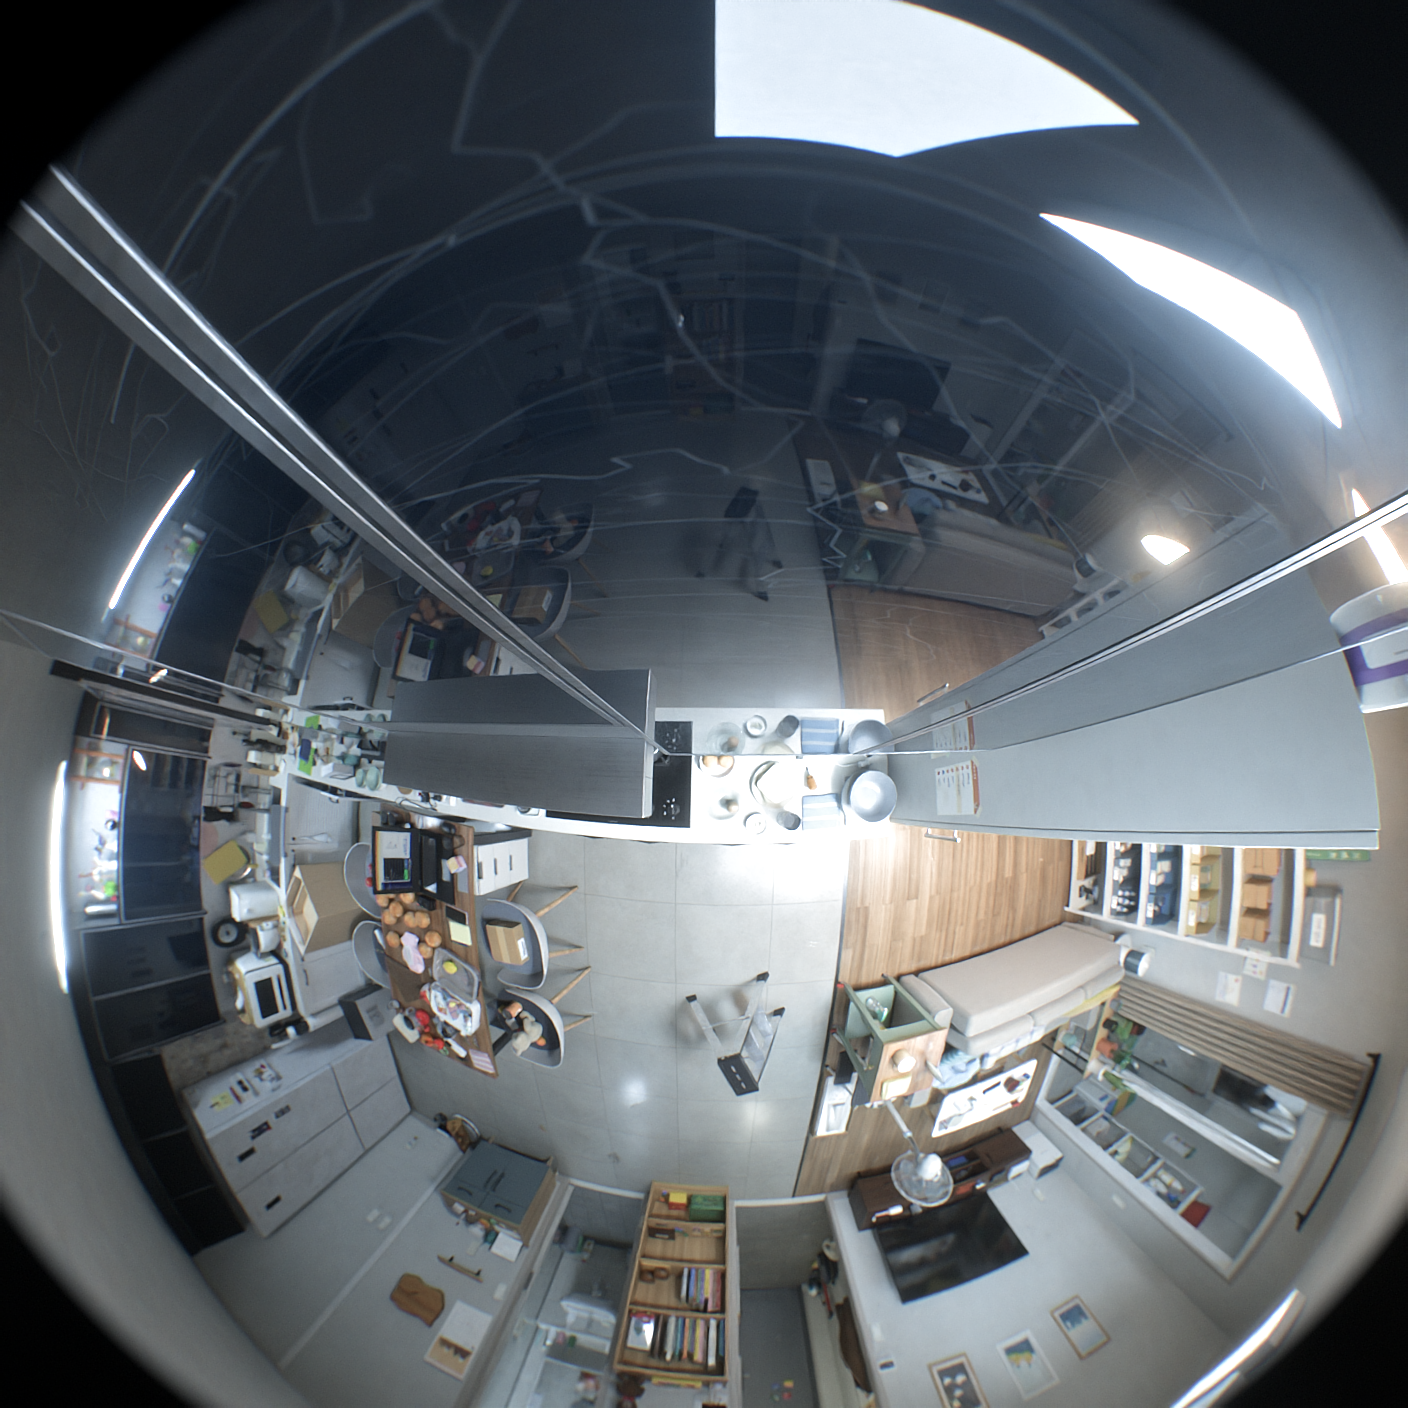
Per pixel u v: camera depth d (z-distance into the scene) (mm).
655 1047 1642
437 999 1033
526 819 1238
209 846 741
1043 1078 1137
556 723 377
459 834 1319
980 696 233
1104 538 53
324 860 1610
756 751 581
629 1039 1662
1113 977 802
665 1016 1707
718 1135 1385
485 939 1412
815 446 59
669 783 1240
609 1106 1485
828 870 1897
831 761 1235
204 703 417
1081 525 54
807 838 1177
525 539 89
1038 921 1625
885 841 1911
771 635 159
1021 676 180
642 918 1884
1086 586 77
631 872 1955
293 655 137
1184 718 176
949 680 203
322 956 1296
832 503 76
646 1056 1621
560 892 1935
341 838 1840
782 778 1191
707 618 145
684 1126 1423
